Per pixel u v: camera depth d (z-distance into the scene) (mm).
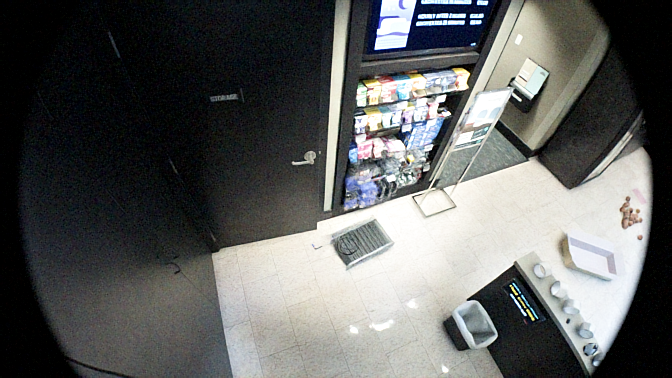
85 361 541
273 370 1932
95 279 714
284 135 1685
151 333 948
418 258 2573
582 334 1313
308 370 1949
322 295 2309
